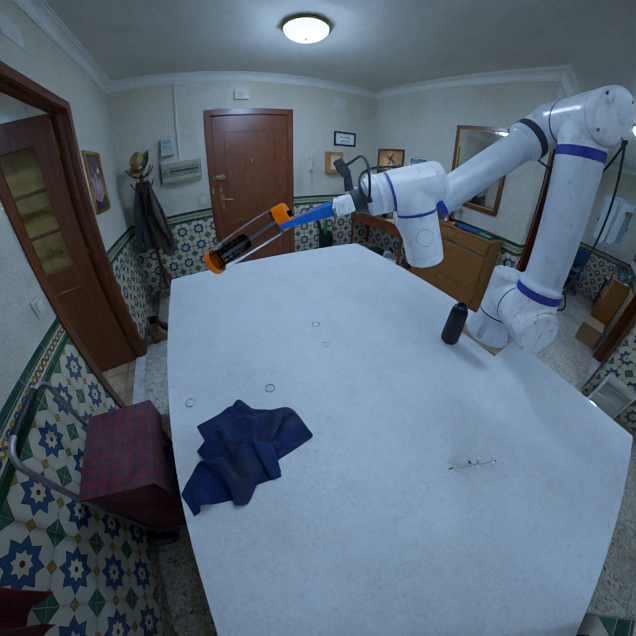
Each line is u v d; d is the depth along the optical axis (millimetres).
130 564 559
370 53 1363
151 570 646
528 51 794
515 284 678
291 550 352
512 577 255
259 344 849
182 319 961
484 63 1118
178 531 880
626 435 432
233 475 453
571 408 565
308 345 850
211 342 849
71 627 230
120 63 1002
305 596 279
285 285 1202
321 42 1227
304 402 658
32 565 244
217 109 1896
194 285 1211
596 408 543
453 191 562
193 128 1915
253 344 848
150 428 686
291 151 2554
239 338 872
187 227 2504
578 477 383
